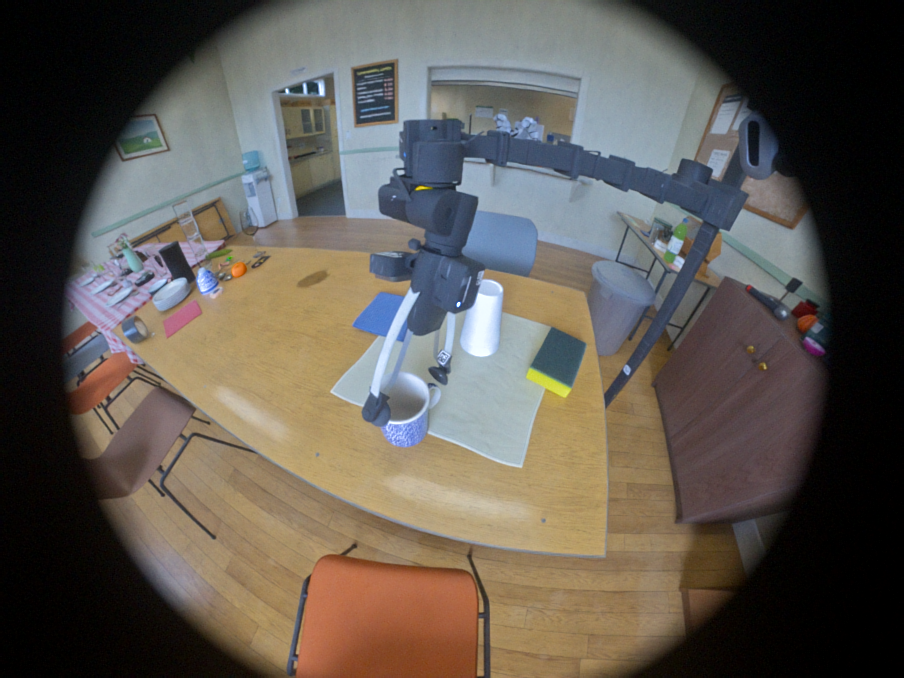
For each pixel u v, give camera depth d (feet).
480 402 1.608
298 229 10.210
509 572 2.395
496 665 1.552
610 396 2.770
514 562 2.491
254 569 2.066
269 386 1.595
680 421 3.218
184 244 3.934
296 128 12.491
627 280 4.124
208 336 1.916
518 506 1.142
